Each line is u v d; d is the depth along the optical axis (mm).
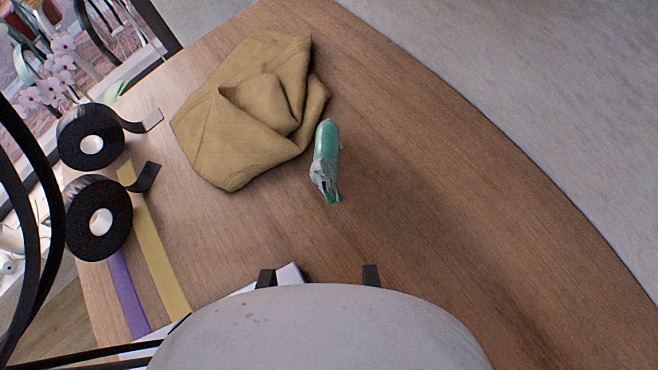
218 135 307
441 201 261
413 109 300
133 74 989
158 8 791
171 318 265
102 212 288
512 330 209
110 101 787
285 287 61
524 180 252
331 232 269
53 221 67
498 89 248
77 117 286
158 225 306
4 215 955
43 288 71
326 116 316
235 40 396
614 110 154
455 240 246
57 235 69
